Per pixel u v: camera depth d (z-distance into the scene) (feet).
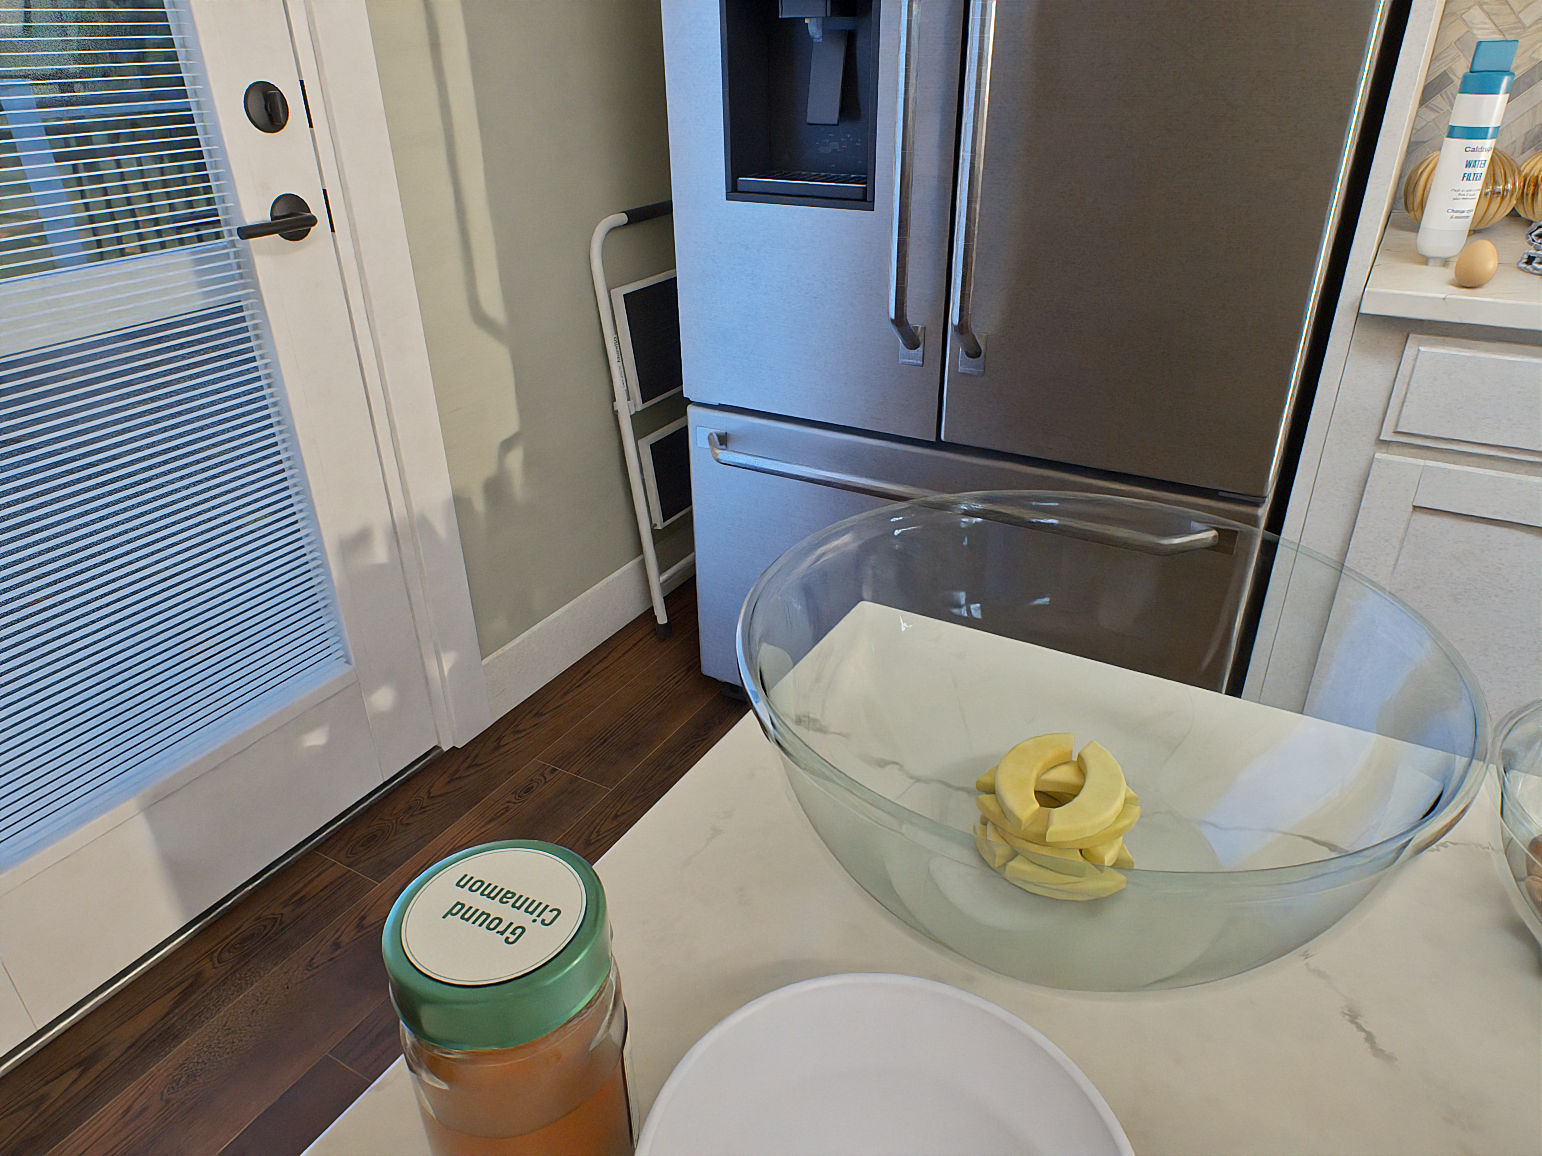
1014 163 4.314
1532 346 4.012
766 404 5.451
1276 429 4.235
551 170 6.106
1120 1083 1.072
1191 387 4.332
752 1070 0.928
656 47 6.666
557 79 5.983
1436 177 4.307
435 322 5.612
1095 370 4.504
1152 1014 1.146
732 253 5.173
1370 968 1.197
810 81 4.888
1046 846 1.238
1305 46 3.657
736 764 1.542
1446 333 4.174
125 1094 4.414
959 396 4.878
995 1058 0.924
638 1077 1.087
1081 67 4.040
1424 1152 1.004
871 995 0.959
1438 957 1.210
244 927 5.221
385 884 5.466
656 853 1.379
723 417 5.629
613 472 7.299
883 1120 0.964
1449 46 5.322
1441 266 4.441
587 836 5.764
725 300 5.309
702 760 1.552
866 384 5.101
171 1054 4.581
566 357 6.595
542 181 6.063
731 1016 0.920
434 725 6.362
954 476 5.068
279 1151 4.178
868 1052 0.957
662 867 1.356
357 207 4.968
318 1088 4.422
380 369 5.342
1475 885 1.308
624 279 6.919
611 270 6.782
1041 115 4.185
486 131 5.618
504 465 6.329
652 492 7.268
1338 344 4.356
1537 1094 1.056
